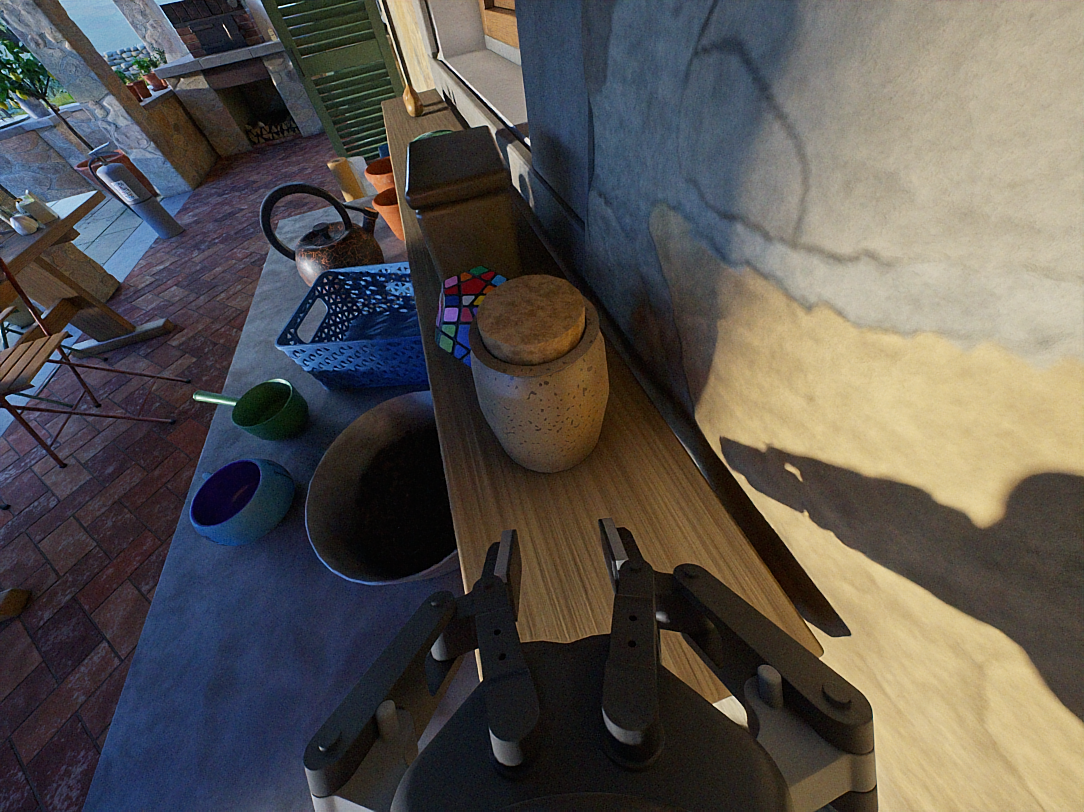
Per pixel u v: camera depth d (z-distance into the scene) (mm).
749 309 162
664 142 188
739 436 199
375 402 584
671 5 156
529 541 207
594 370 171
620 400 259
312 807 304
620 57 199
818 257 127
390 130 784
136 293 2804
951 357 99
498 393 171
